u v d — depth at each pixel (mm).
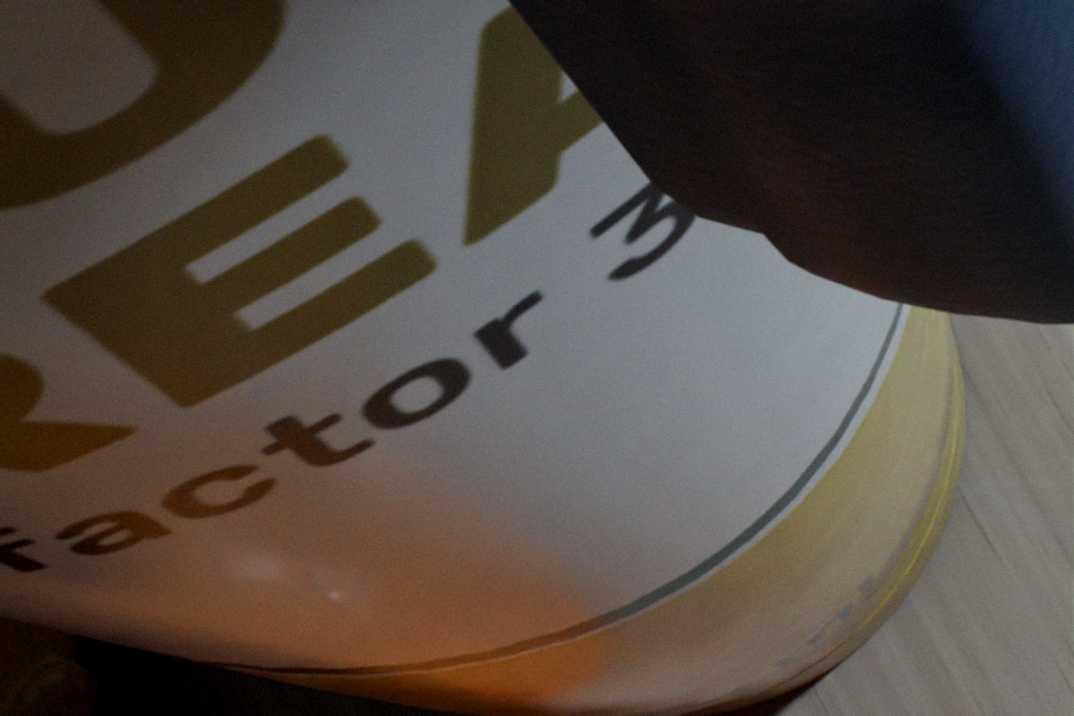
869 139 51
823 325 110
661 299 99
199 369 90
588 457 105
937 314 145
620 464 107
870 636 177
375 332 92
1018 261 56
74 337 87
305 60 80
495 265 92
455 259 91
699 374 105
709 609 125
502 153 88
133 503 97
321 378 93
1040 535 177
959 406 172
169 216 83
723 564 121
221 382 92
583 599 116
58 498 95
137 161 81
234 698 187
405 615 111
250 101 80
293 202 85
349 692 125
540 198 91
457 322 94
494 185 89
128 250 84
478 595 112
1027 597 177
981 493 178
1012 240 55
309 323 91
